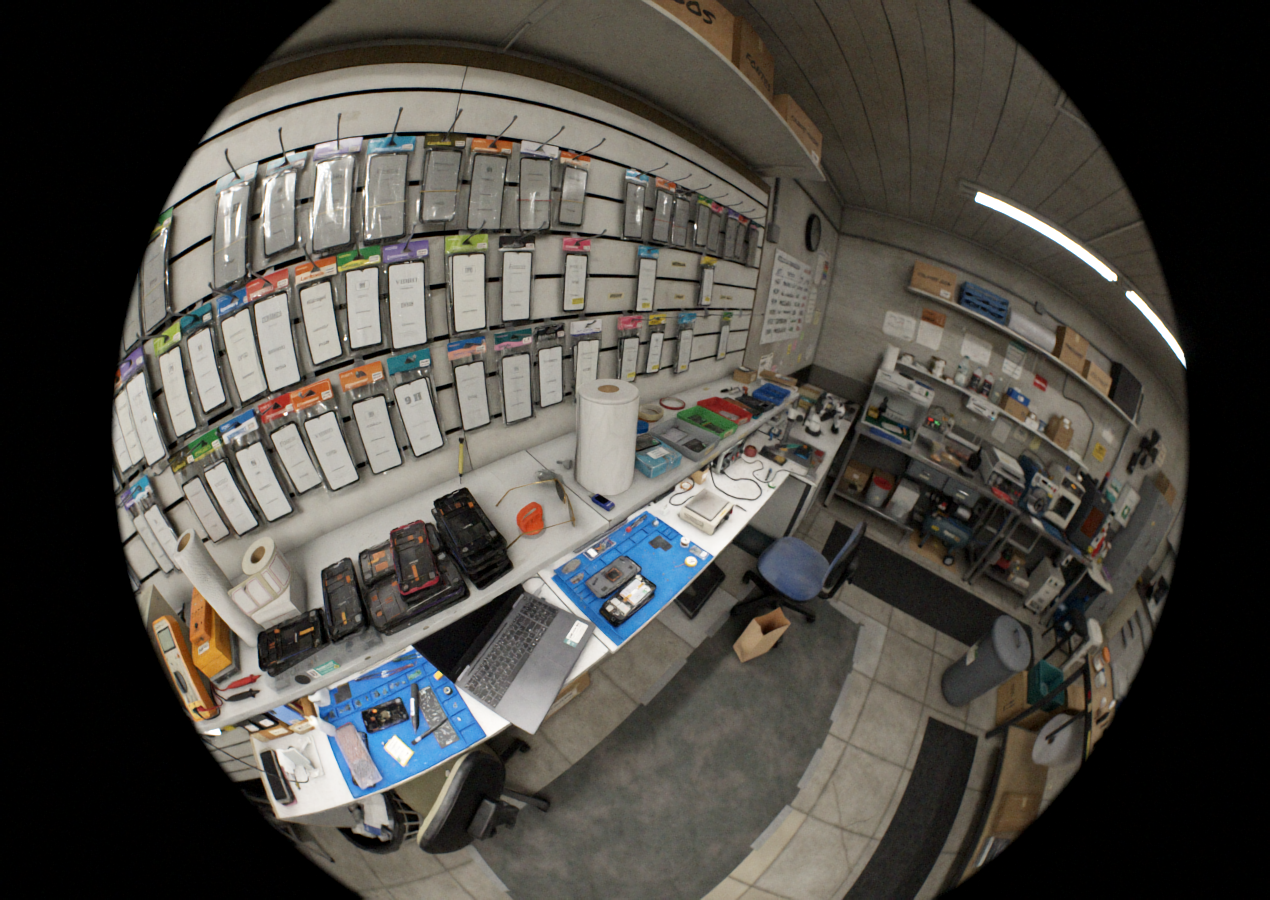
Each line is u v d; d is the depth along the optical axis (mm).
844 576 1282
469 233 482
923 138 640
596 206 643
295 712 221
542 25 218
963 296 1519
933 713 914
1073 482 968
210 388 154
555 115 440
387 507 540
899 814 444
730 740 1051
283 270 219
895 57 270
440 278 472
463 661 596
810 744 977
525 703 561
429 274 452
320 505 411
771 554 1582
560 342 754
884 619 1599
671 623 1646
